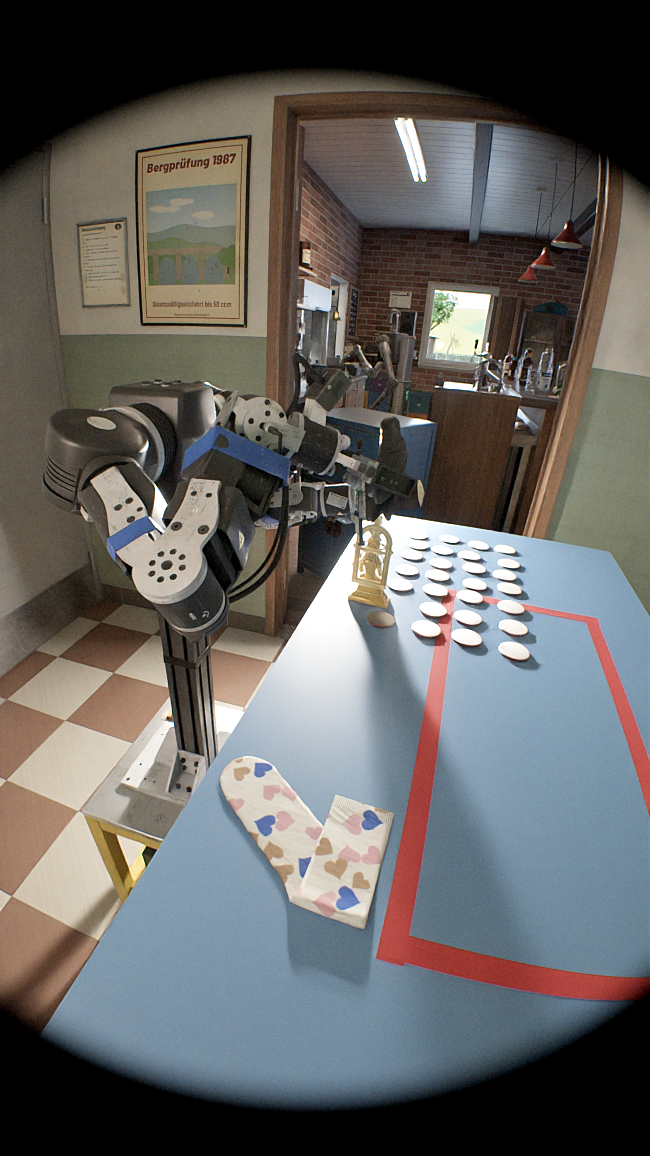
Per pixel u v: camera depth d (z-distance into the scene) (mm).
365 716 687
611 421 1389
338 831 519
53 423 443
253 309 1537
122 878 982
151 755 978
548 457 1556
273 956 400
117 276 1592
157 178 1388
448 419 2490
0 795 1354
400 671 784
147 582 358
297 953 403
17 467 1724
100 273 1602
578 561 1234
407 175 3878
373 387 6808
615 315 1246
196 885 456
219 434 419
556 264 5696
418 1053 328
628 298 1212
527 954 402
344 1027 348
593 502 1522
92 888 1140
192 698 843
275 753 617
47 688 1801
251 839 507
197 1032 337
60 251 1601
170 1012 349
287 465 458
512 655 831
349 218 5401
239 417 462
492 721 689
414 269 6240
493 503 2627
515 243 5718
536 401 2308
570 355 1388
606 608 1013
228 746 623
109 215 1493
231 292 1521
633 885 460
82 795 1391
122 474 440
